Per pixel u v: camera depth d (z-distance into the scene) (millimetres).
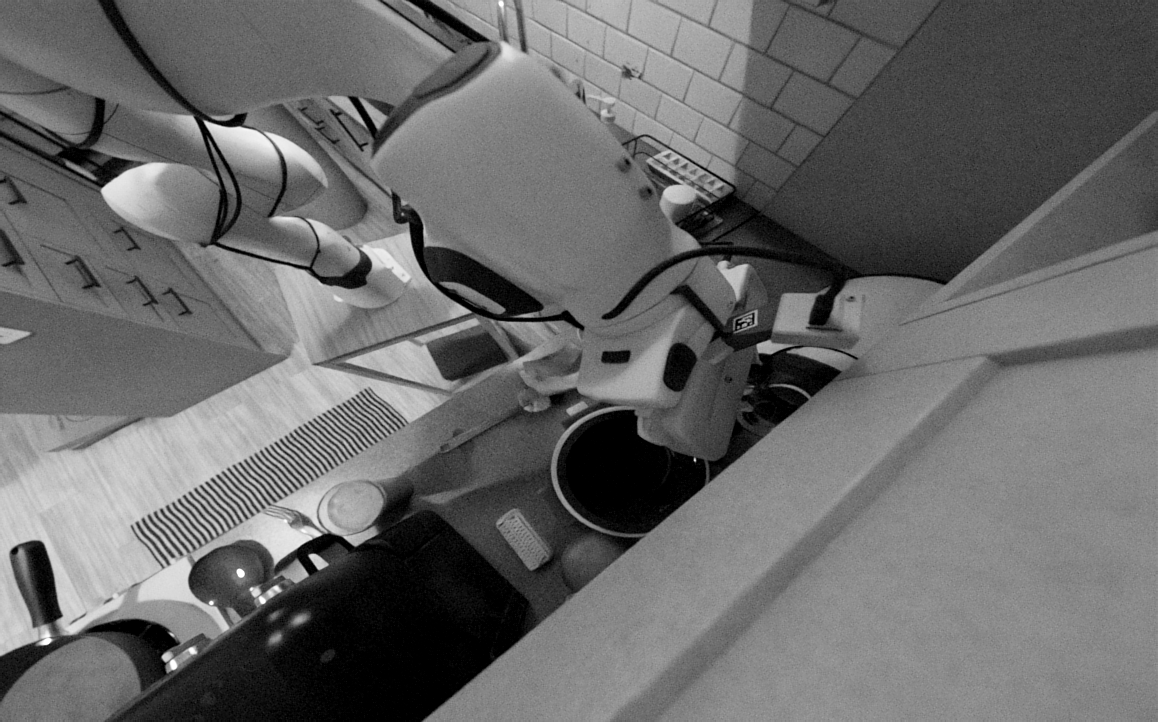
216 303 1502
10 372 950
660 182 854
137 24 127
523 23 822
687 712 70
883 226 688
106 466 1380
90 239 1214
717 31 628
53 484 1348
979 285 184
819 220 772
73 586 1223
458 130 93
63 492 1338
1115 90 400
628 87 848
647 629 91
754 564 88
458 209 112
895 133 566
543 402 618
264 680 251
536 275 136
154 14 126
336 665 265
